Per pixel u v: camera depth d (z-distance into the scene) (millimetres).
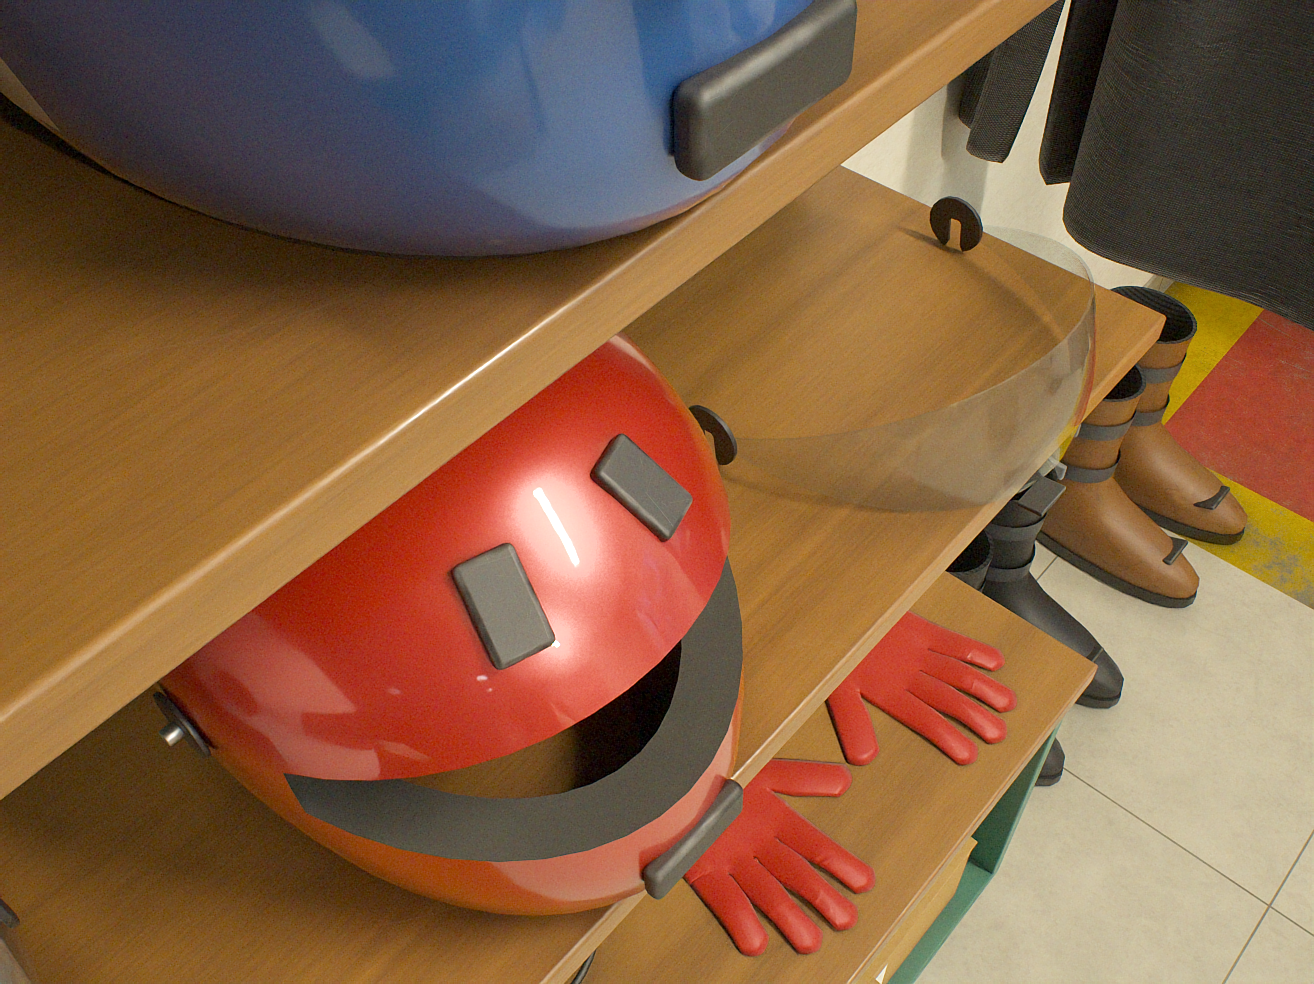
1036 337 819
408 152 272
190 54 260
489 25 250
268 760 468
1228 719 1614
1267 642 1688
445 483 439
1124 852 1500
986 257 875
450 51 253
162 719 649
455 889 521
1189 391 2003
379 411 287
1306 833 1509
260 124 272
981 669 1095
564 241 308
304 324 308
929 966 1419
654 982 926
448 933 571
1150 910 1453
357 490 283
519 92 262
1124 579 1732
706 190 309
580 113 269
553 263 320
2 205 344
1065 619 1619
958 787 1022
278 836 604
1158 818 1527
